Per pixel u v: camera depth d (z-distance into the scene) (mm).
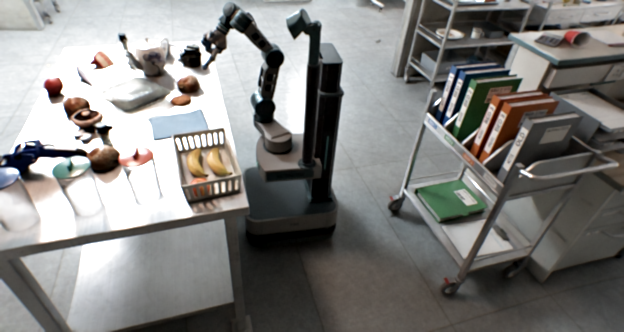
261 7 5471
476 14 3733
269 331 1708
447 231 1982
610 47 1848
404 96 3579
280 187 2100
